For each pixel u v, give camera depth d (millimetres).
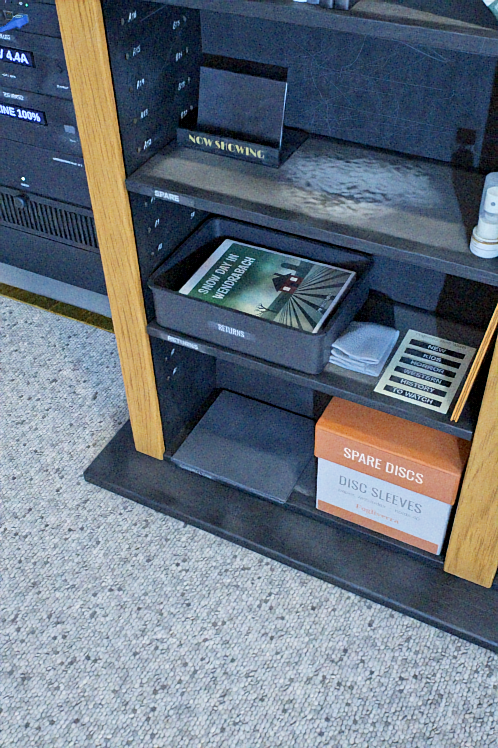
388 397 860
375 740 853
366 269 924
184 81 878
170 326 944
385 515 977
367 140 866
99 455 1129
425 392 864
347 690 893
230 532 1028
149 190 820
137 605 977
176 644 938
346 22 619
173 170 838
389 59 800
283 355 885
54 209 1338
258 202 788
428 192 793
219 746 853
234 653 928
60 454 1157
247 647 933
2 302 1420
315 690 894
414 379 879
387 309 969
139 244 895
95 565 1020
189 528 1057
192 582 998
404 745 848
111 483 1092
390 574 977
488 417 792
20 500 1099
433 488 902
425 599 951
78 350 1321
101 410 1220
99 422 1201
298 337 857
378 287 981
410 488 920
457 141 820
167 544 1040
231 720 872
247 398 1173
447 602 947
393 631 943
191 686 901
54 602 983
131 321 958
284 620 957
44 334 1353
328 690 894
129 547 1038
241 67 882
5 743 861
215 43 879
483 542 910
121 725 872
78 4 717
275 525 1034
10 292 1436
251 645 935
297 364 884
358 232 746
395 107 828
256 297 922
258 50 860
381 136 855
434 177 814
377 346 888
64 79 1160
